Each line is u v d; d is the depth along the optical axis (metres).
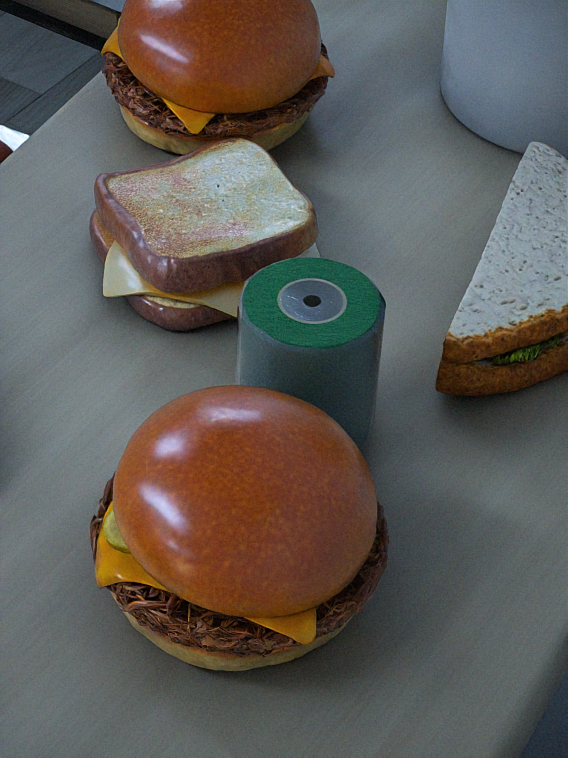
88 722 0.789
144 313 0.961
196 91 1.027
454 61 1.084
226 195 0.977
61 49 3.018
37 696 0.797
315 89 1.064
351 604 0.798
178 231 0.957
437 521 0.877
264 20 1.033
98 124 1.087
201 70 1.023
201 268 0.940
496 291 0.934
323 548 0.778
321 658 0.818
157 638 0.803
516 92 1.055
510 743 0.793
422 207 1.044
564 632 0.835
